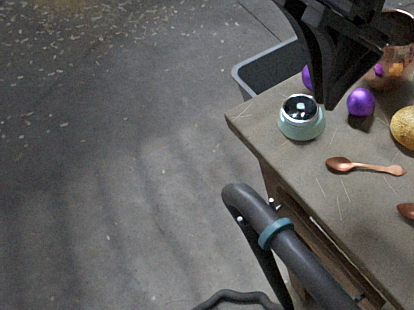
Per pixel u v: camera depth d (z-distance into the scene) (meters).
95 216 1.349
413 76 0.610
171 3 1.877
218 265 1.321
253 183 1.481
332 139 0.535
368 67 0.363
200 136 1.549
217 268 1.316
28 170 1.397
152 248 1.321
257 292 1.265
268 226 0.465
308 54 0.340
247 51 1.792
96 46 1.699
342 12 0.270
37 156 1.426
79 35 1.714
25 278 1.230
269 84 0.727
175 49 1.745
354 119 0.556
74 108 1.540
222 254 1.340
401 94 0.589
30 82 1.572
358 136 0.543
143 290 1.255
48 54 1.647
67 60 1.645
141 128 1.534
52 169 1.410
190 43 1.772
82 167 1.427
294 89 0.569
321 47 0.314
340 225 0.477
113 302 1.228
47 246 1.283
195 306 1.251
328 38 0.287
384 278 0.453
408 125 0.520
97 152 1.463
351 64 0.348
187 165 1.483
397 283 0.452
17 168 1.396
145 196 1.404
